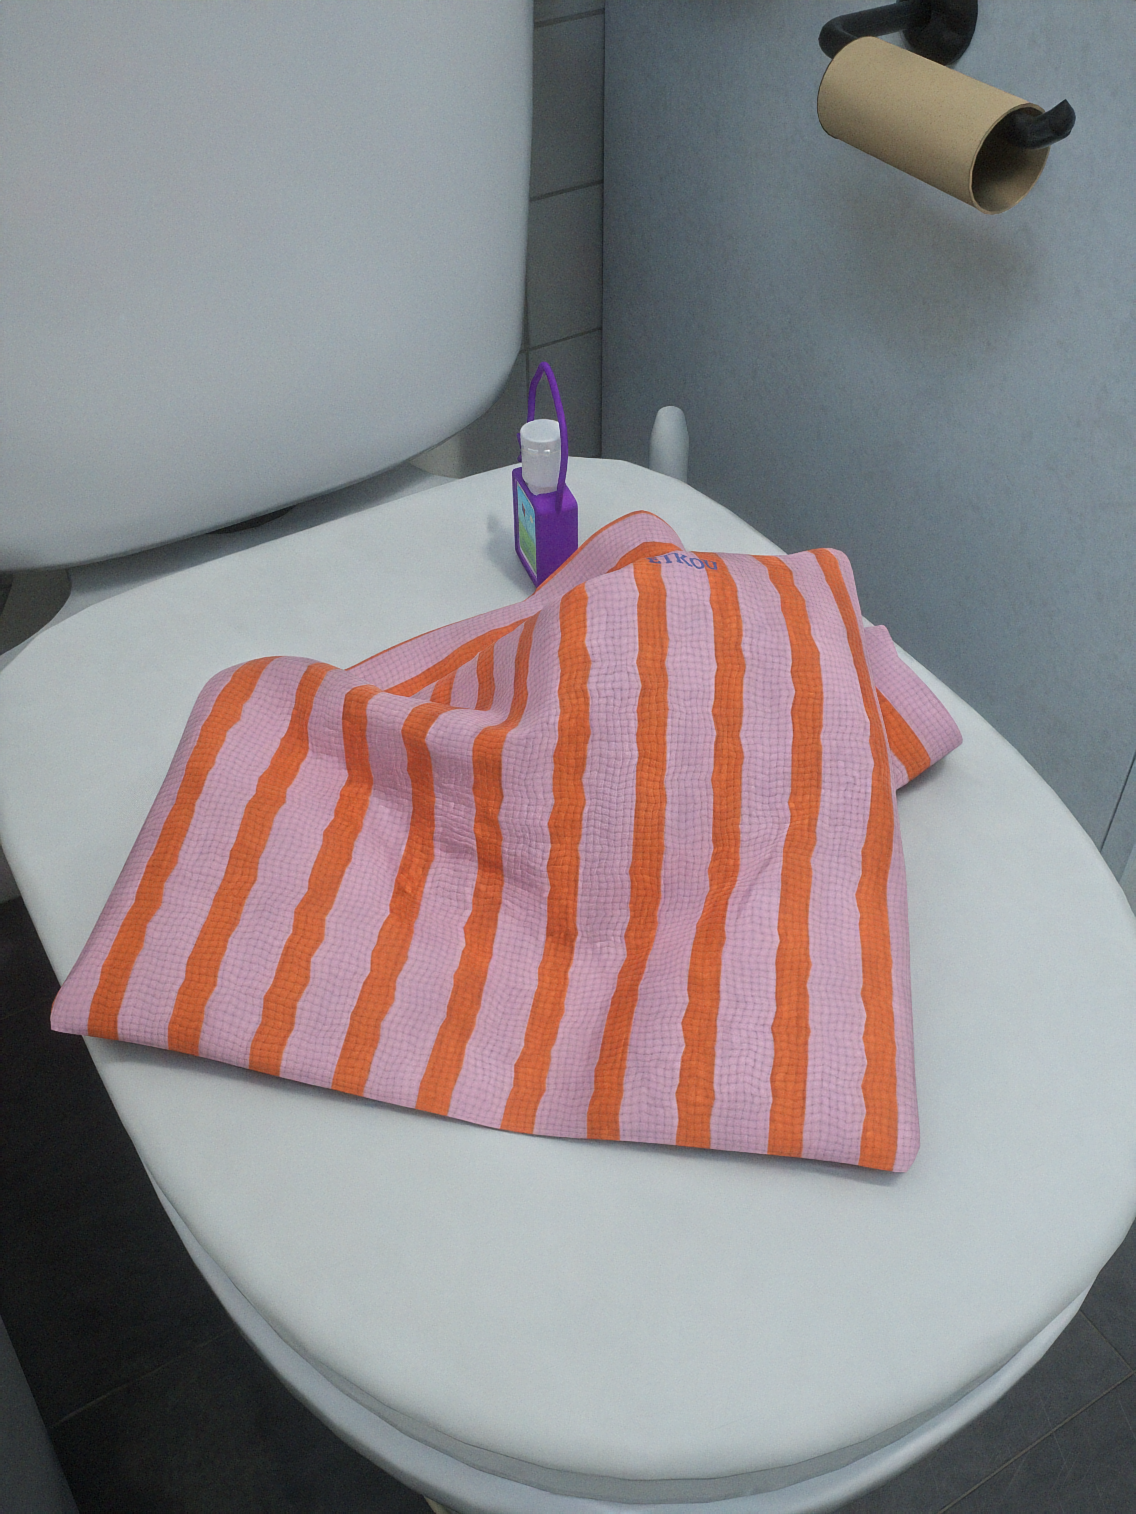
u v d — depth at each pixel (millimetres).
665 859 496
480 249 742
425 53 654
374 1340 418
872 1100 448
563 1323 419
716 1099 451
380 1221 442
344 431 751
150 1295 909
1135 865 814
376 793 522
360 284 703
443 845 513
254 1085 477
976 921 524
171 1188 458
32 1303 906
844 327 851
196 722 530
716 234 927
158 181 619
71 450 682
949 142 601
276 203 653
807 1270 430
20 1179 967
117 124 597
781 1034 458
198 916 486
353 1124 466
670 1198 447
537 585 656
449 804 504
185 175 624
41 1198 957
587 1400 405
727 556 530
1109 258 670
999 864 544
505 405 1096
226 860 496
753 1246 435
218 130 619
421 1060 469
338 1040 470
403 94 658
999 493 790
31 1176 969
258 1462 837
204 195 633
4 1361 646
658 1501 430
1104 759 796
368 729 511
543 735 480
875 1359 413
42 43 565
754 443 977
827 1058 454
